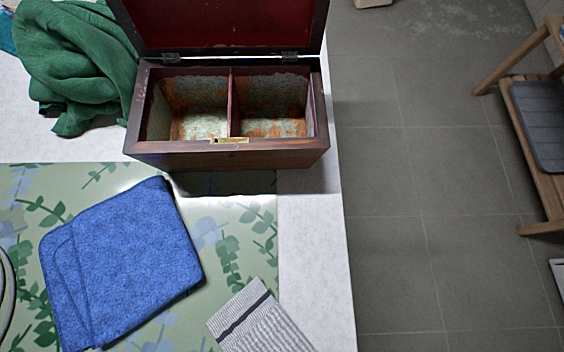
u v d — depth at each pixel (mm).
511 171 1306
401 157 1313
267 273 359
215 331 330
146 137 337
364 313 1068
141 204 366
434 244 1172
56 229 362
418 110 1412
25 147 412
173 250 348
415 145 1339
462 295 1103
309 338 336
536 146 1194
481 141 1359
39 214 376
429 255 1155
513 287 1120
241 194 395
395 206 1225
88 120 424
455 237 1185
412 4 1687
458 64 1529
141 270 340
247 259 364
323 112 338
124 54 383
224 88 400
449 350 1033
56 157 408
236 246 370
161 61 360
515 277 1134
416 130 1369
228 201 391
